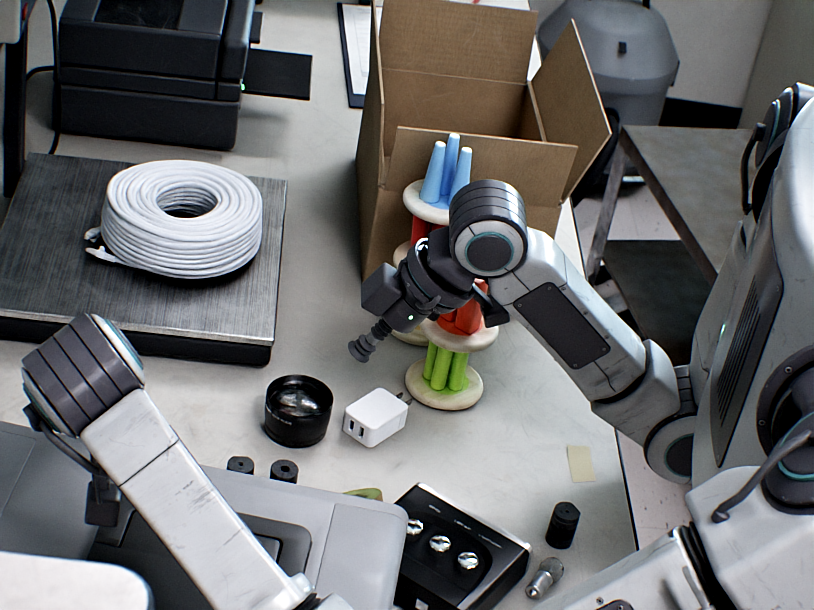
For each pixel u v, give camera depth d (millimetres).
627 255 3221
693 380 1441
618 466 1518
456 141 1539
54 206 1653
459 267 1332
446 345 1497
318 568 1143
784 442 912
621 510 1466
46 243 1596
